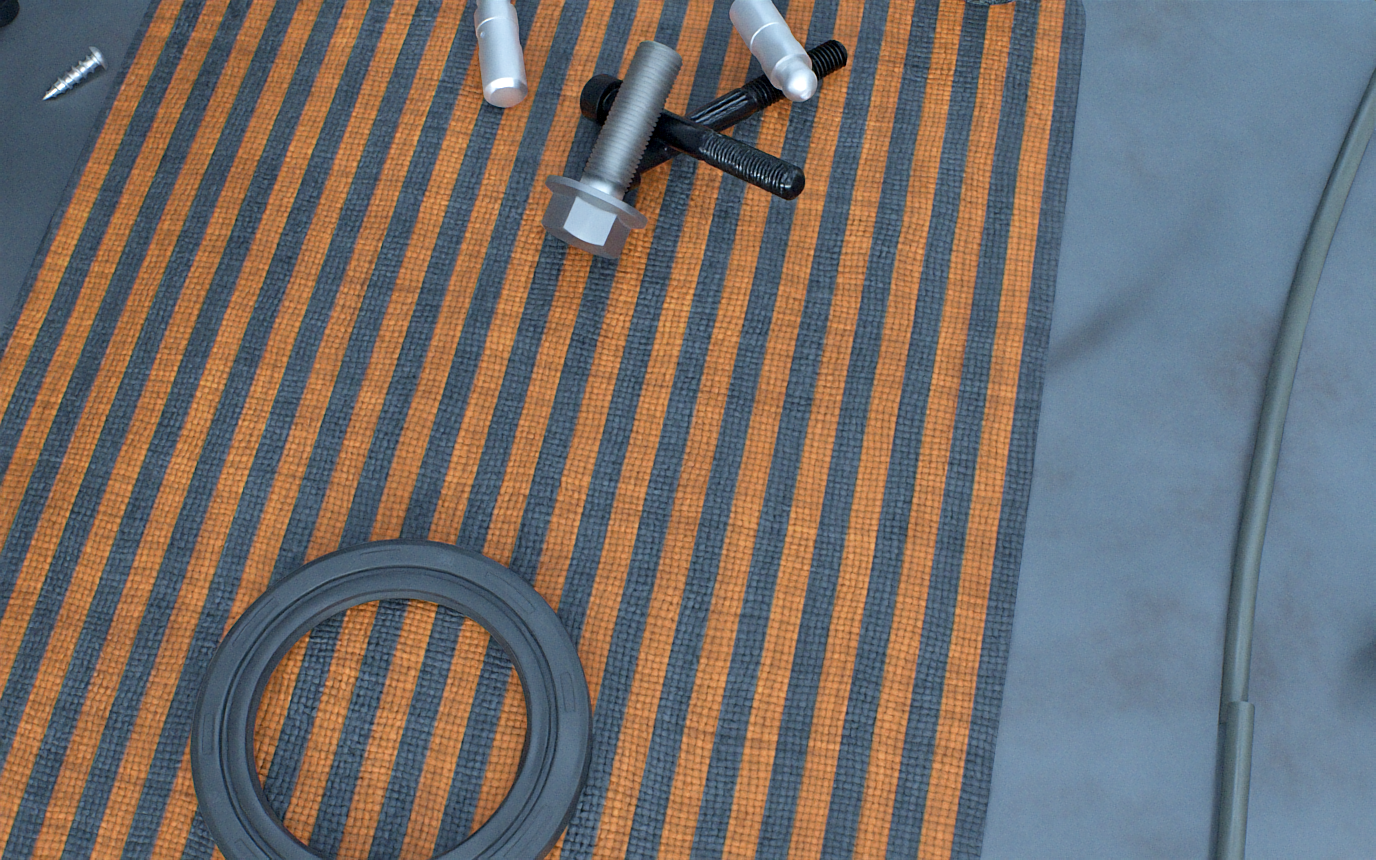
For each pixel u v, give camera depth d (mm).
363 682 377
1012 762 366
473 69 454
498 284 423
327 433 405
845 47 453
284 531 394
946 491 393
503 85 438
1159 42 453
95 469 403
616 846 358
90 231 434
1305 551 385
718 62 452
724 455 399
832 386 407
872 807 360
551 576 387
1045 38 453
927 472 396
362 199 436
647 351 413
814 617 380
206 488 400
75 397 412
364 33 461
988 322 413
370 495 397
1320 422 400
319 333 418
